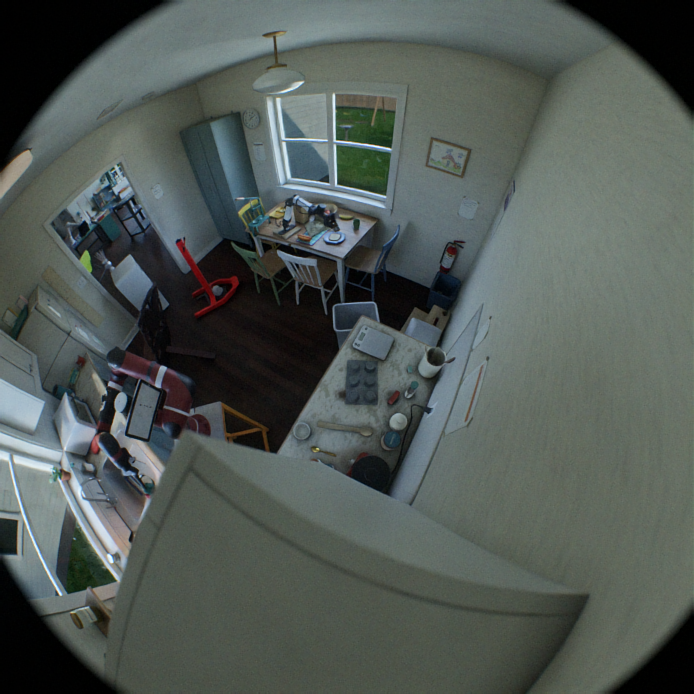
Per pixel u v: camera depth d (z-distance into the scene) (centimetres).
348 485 40.6
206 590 7.8
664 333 10.4
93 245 378.2
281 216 232.3
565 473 18.5
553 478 20.0
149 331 157.8
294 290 281.1
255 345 247.1
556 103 43.5
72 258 116.0
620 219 17.7
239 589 8.2
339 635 7.4
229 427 208.2
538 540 16.5
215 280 288.4
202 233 287.6
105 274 309.8
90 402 116.8
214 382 226.7
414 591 8.8
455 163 149.8
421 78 94.5
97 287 164.0
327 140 182.2
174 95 104.3
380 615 8.2
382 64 91.3
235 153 194.1
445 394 100.1
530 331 43.1
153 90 60.1
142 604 5.9
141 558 7.8
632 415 12.5
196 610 6.9
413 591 8.8
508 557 18.9
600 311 21.6
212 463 11.3
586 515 12.7
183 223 246.6
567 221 35.7
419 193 192.6
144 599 6.2
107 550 58.3
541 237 50.6
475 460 43.1
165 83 59.4
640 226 13.6
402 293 284.9
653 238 11.6
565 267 34.1
